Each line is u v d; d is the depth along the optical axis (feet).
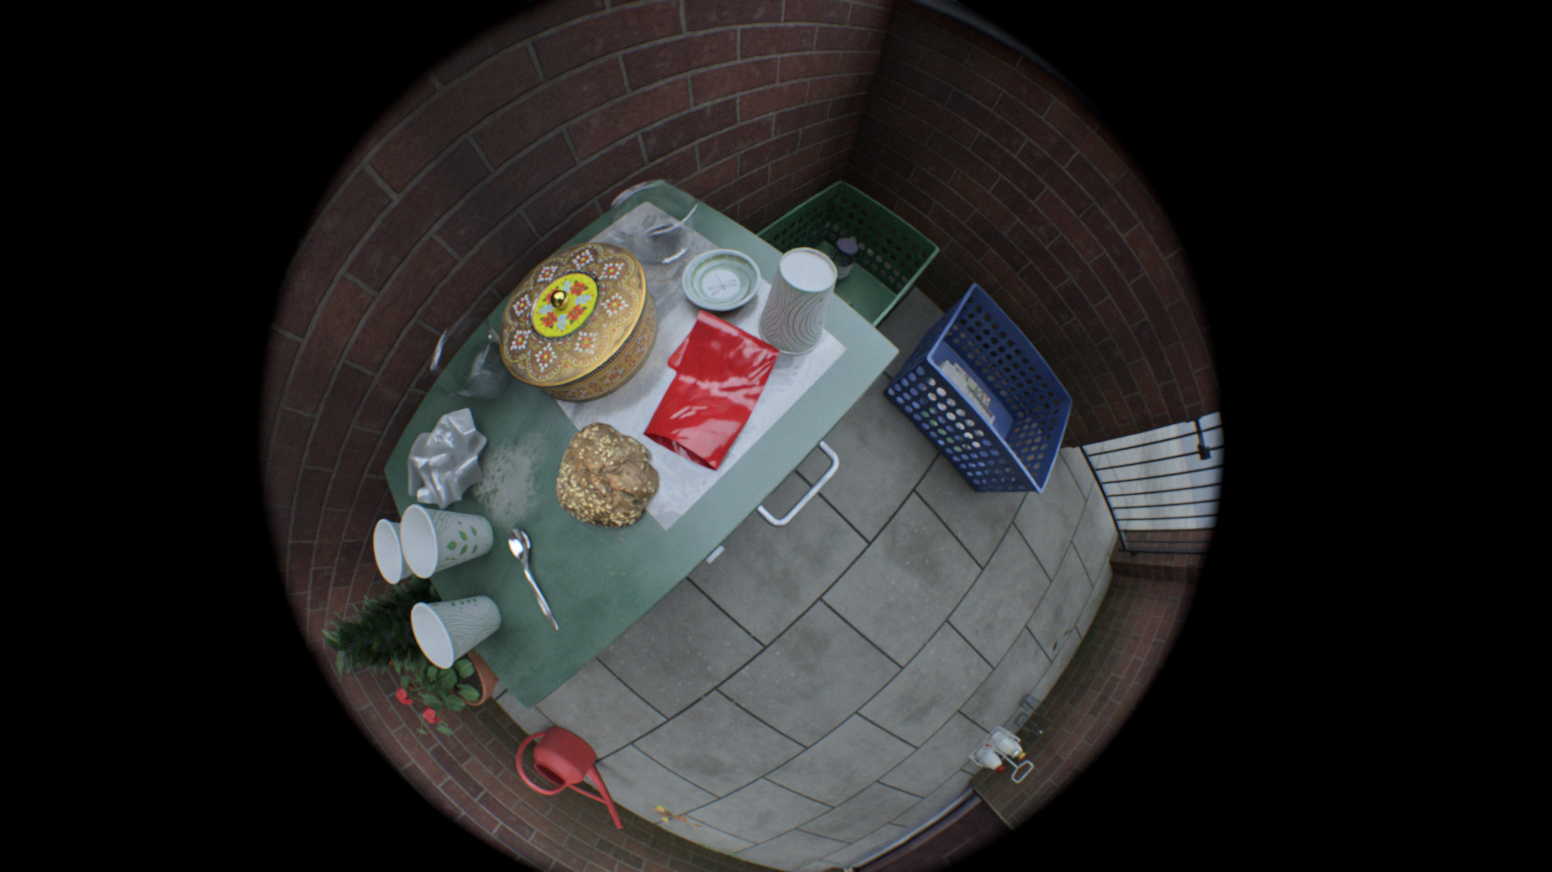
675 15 0.531
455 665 1.642
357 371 0.737
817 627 2.721
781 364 1.170
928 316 3.341
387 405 1.008
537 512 1.064
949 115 1.375
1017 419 3.010
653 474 1.062
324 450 0.670
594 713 2.469
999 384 3.199
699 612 2.750
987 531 2.875
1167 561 1.402
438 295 0.964
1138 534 2.279
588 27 0.416
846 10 0.703
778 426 1.130
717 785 2.277
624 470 1.003
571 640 0.972
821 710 2.524
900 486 2.976
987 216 1.942
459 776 1.001
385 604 1.043
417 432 1.115
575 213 1.285
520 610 0.986
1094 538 2.789
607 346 0.937
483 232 0.949
